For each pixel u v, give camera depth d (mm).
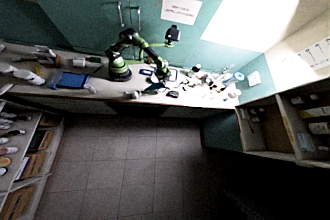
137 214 1371
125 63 828
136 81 985
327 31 632
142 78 1009
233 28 756
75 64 882
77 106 1158
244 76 1146
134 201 1406
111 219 1303
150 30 745
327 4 615
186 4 595
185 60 1040
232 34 801
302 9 640
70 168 1369
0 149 887
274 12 657
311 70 678
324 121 606
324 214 1462
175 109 1260
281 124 793
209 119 1682
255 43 878
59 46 922
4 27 761
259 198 1423
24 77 692
